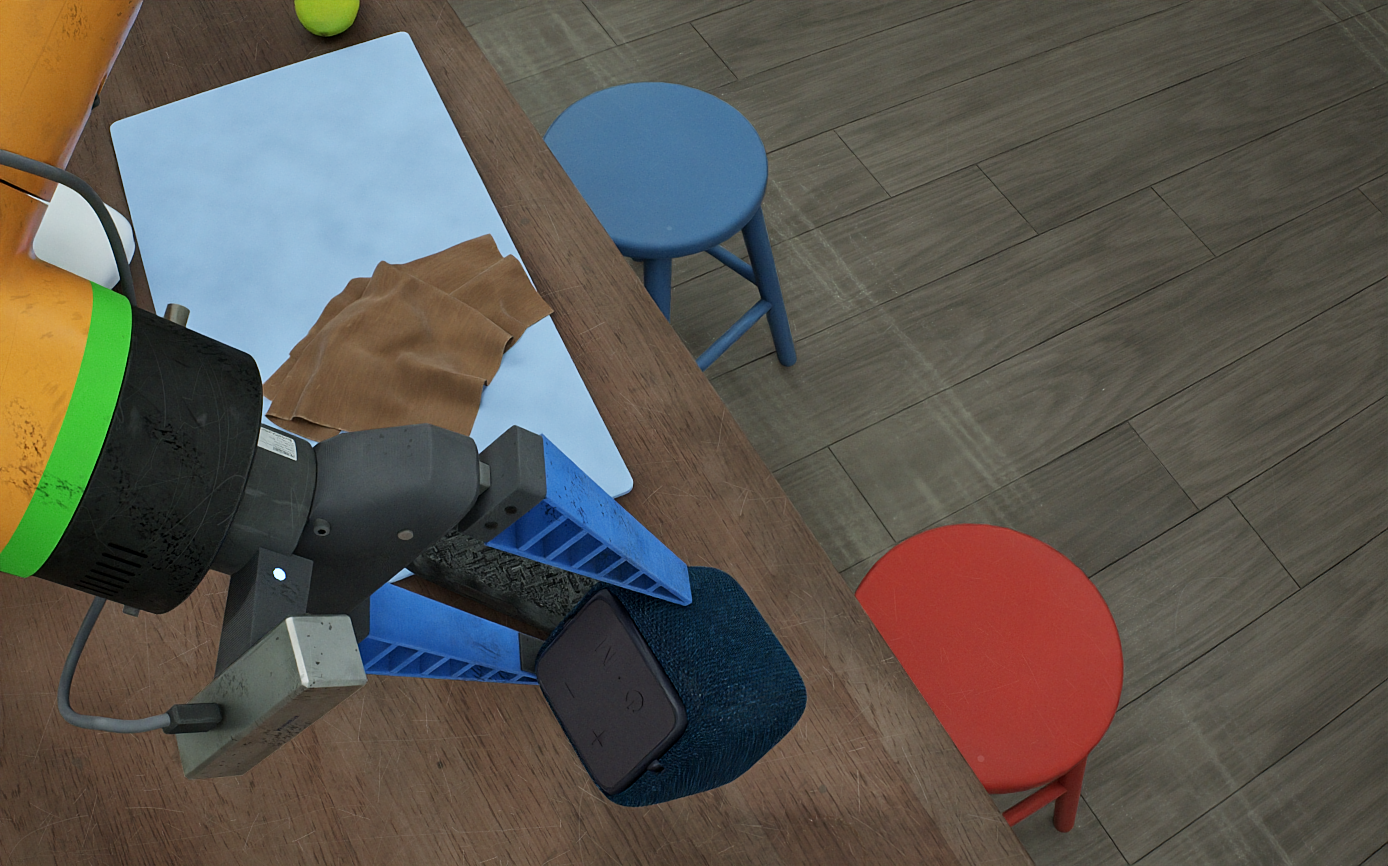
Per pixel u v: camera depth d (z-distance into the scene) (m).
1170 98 2.416
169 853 0.878
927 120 2.342
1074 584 1.350
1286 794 1.688
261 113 1.261
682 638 0.544
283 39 1.327
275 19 1.345
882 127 2.326
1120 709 1.752
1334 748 1.725
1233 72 2.472
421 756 0.929
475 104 1.282
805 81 2.382
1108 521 1.911
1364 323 2.142
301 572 0.461
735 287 2.114
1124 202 2.259
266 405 1.078
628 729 0.540
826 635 0.994
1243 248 2.217
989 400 2.018
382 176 1.220
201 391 0.421
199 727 0.426
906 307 2.108
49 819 0.884
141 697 0.940
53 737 0.918
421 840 0.896
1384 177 2.341
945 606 1.334
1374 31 2.585
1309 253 2.221
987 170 2.282
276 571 0.453
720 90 2.359
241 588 0.452
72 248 1.068
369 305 1.102
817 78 2.388
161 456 0.406
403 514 0.464
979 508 1.914
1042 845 1.646
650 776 0.538
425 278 1.145
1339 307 2.158
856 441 1.967
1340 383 2.069
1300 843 1.650
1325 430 2.016
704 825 0.912
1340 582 1.868
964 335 2.083
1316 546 1.900
